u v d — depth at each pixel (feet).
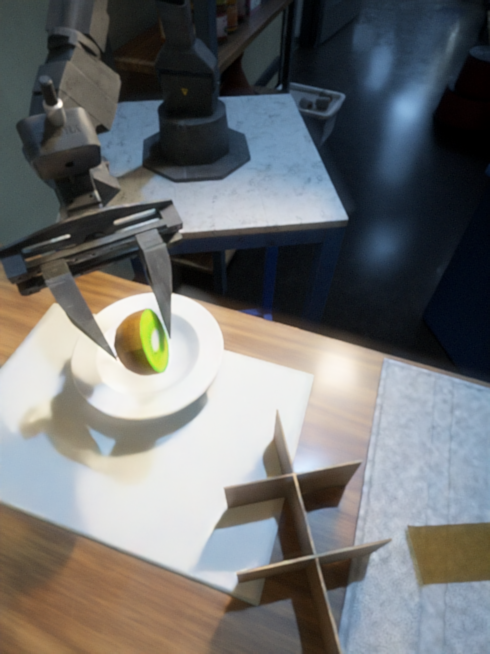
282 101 2.937
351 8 13.006
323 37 11.978
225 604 1.138
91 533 1.247
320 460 1.393
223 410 1.505
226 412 1.500
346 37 12.538
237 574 0.983
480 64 7.969
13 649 1.074
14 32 2.873
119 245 1.101
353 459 1.395
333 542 1.236
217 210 2.126
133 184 2.271
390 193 7.380
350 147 8.393
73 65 1.157
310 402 1.530
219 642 1.085
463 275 4.520
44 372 1.603
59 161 0.876
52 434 1.443
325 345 1.694
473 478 1.344
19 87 3.035
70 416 1.487
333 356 1.660
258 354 1.664
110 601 1.141
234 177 2.320
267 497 1.271
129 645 1.081
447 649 1.068
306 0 11.229
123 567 1.192
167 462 1.383
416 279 6.016
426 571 1.178
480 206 4.044
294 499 1.177
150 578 1.175
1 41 2.800
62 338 1.707
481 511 1.280
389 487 1.325
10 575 1.178
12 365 1.623
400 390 1.548
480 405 1.510
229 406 1.515
